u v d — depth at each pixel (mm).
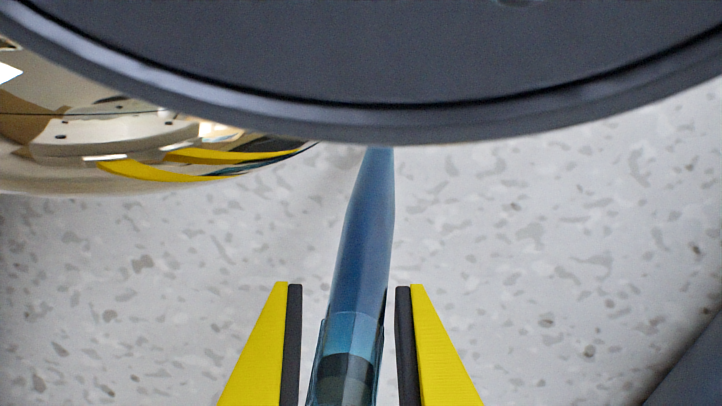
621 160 225
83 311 259
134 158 134
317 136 85
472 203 234
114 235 247
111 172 135
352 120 84
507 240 238
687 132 220
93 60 83
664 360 251
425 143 84
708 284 239
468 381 166
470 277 244
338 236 241
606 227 234
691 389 234
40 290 257
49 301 259
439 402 161
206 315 256
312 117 84
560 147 225
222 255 247
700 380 232
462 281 245
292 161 232
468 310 249
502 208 234
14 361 270
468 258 241
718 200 228
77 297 257
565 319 248
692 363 237
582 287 243
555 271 241
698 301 242
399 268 244
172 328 260
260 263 247
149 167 135
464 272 243
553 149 225
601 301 244
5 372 272
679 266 237
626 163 225
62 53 83
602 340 250
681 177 226
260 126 85
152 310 257
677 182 226
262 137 140
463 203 234
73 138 132
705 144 221
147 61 85
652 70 80
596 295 243
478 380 260
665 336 248
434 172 230
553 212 233
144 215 243
